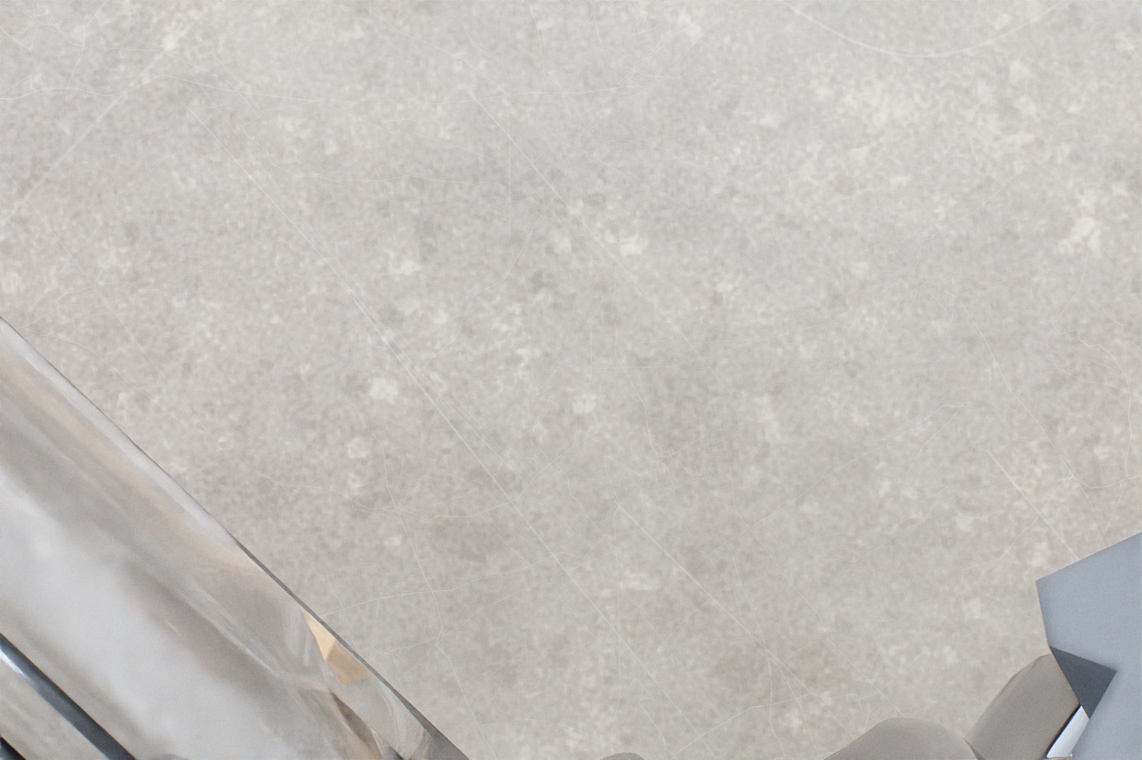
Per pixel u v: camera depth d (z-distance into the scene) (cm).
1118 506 93.6
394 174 95.4
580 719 94.5
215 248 95.7
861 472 94.2
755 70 94.7
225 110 95.8
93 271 95.9
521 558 94.8
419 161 95.3
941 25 94.4
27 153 96.2
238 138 95.7
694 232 94.7
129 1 96.1
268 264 95.6
